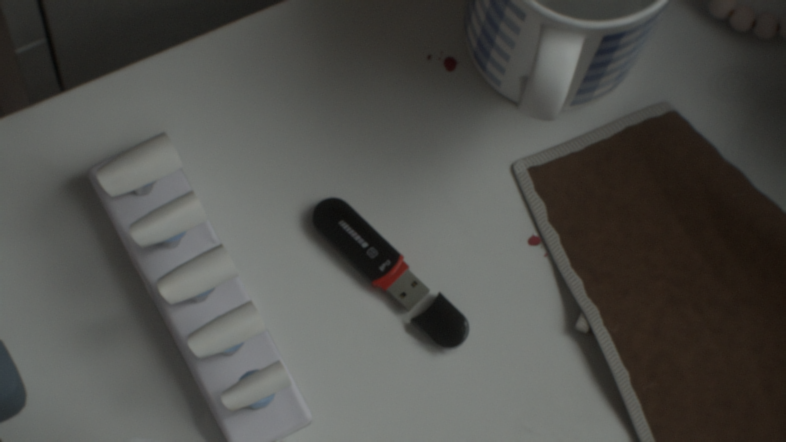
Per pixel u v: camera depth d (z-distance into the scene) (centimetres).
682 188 89.5
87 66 110.9
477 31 87.7
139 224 84.6
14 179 89.3
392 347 88.7
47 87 111.7
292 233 89.5
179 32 112.2
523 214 90.1
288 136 90.2
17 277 88.5
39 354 88.0
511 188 90.3
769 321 88.8
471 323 89.1
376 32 91.3
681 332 88.5
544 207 90.0
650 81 91.5
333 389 88.3
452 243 89.7
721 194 89.0
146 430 87.6
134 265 88.0
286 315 88.8
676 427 88.2
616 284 89.2
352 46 91.1
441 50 91.3
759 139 91.2
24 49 105.4
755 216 88.6
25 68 107.8
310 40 91.1
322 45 91.1
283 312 88.8
